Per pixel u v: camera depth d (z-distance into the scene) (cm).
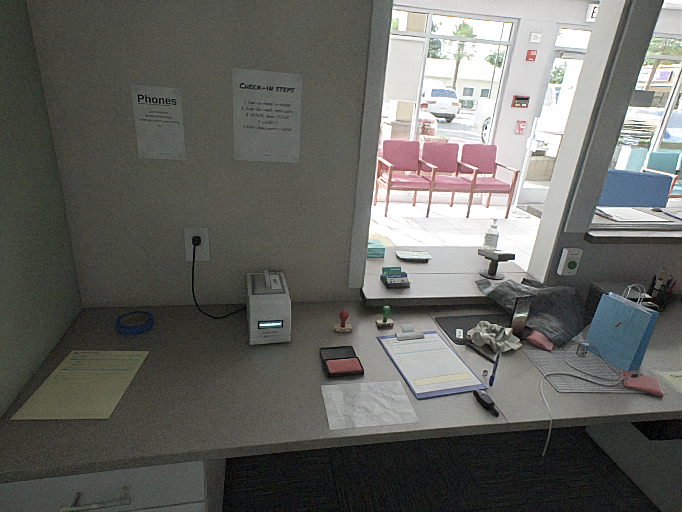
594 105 160.9
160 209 145.3
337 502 172.4
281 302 137.3
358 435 107.2
